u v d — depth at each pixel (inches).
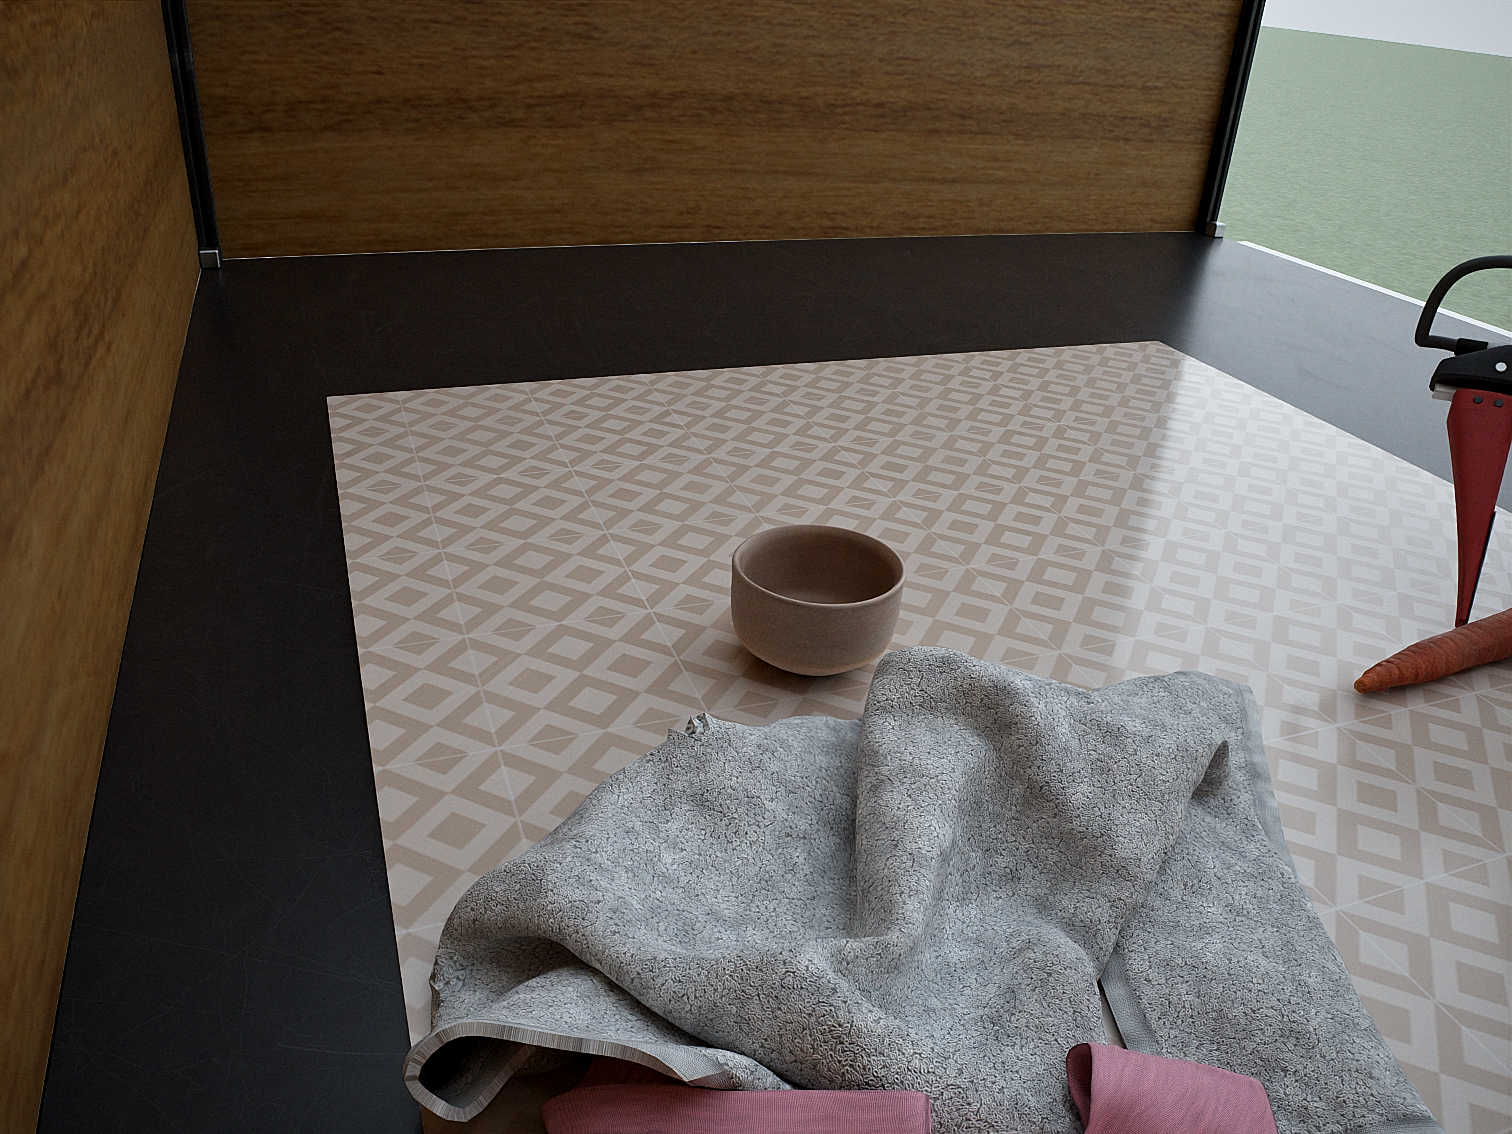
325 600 22.59
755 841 15.56
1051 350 39.85
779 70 49.53
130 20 31.41
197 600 22.31
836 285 46.37
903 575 20.48
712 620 22.58
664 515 26.60
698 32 47.61
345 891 15.78
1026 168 55.96
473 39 44.73
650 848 15.01
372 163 45.53
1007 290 47.28
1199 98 57.55
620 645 21.59
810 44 49.48
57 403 17.97
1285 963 14.55
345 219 46.15
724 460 29.64
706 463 29.40
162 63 38.35
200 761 18.03
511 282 44.14
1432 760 19.71
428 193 46.82
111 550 20.81
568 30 45.80
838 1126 11.45
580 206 49.26
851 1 49.22
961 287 47.26
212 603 22.24
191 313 38.81
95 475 20.21
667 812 15.70
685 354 37.43
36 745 14.48
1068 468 30.47
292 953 14.75
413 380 33.92
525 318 40.04
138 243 28.55
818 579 22.46
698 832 15.53
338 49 43.22
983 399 34.92
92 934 14.79
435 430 30.38
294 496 26.62
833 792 16.55
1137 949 14.97
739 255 50.02
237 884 15.76
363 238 46.73
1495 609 24.78
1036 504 28.30
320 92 43.69
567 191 48.77
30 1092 12.32
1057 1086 12.71
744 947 14.01
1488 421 23.74
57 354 18.36
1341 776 19.18
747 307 42.77
